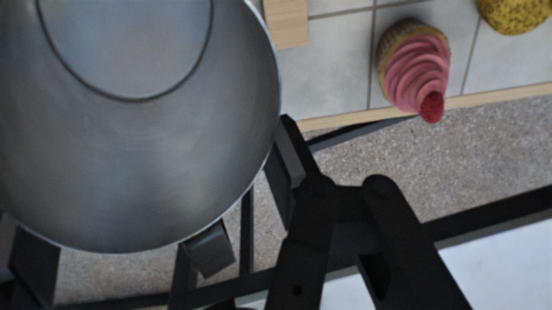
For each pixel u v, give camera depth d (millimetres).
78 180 122
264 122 117
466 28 300
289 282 75
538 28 302
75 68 177
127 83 192
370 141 1567
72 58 175
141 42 185
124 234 114
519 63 322
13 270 85
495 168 1706
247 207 1208
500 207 532
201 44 199
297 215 93
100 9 170
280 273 76
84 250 100
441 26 298
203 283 2180
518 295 616
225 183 128
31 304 92
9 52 110
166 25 187
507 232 504
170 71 199
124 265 2033
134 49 185
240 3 119
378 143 1576
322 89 329
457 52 313
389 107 345
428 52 262
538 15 266
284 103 337
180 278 674
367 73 321
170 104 192
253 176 117
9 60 109
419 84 258
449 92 338
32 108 121
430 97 256
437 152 1626
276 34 269
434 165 1674
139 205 129
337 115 347
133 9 176
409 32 269
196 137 161
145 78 195
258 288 601
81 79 180
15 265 85
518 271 568
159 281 2147
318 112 345
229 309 78
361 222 98
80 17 168
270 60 101
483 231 517
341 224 98
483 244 518
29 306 91
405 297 82
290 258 79
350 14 288
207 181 135
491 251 530
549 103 1489
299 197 97
